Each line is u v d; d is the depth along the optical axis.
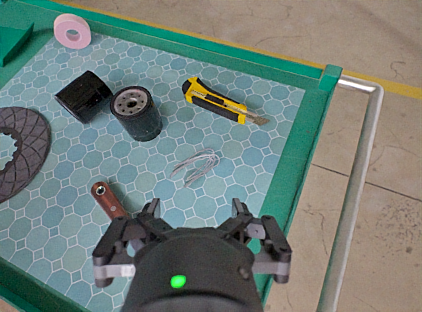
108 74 0.538
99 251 0.167
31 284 0.368
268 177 0.411
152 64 0.541
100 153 0.454
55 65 0.562
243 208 0.253
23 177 0.436
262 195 0.399
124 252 0.182
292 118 0.456
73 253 0.381
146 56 0.553
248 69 0.517
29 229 0.402
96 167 0.442
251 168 0.420
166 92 0.504
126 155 0.448
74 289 0.359
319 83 0.473
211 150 0.440
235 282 0.117
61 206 0.415
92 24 0.618
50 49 0.586
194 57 0.544
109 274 0.169
